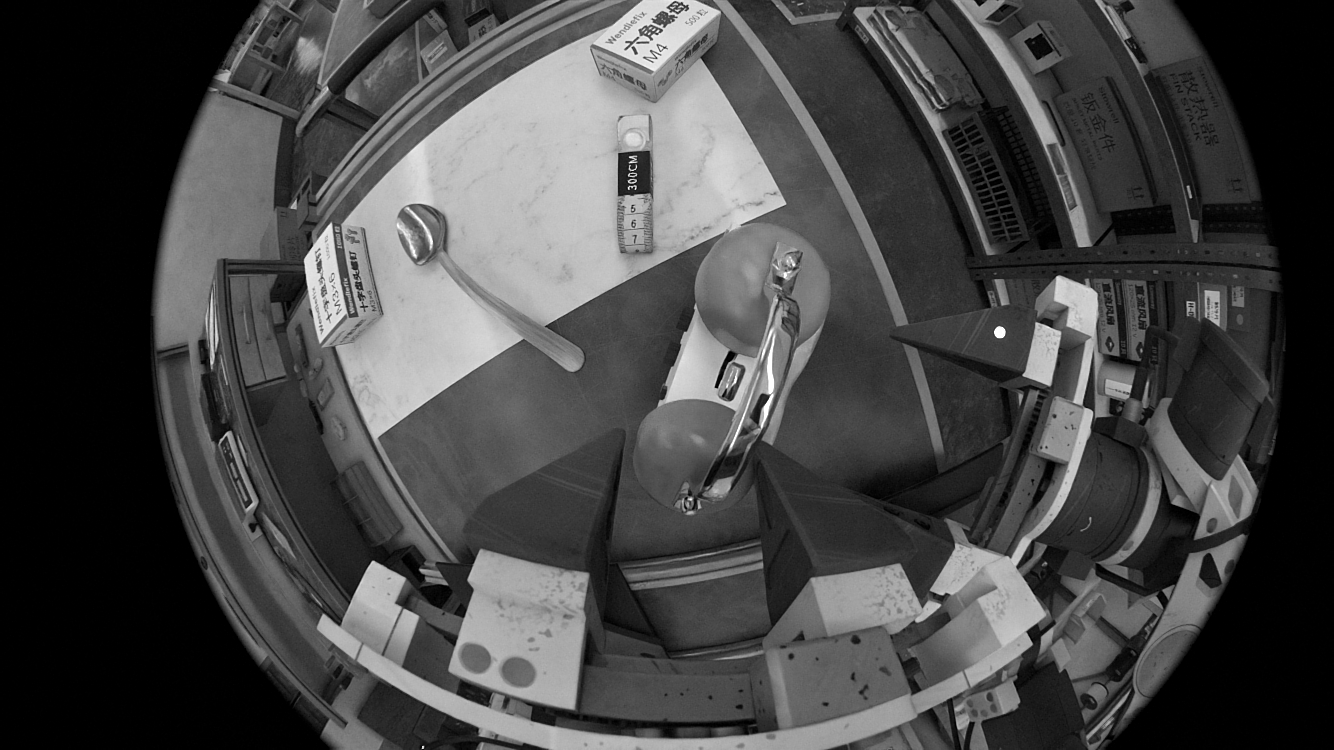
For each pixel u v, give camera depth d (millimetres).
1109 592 543
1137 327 504
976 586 56
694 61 214
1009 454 108
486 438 236
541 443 240
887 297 250
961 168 1020
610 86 214
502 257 222
